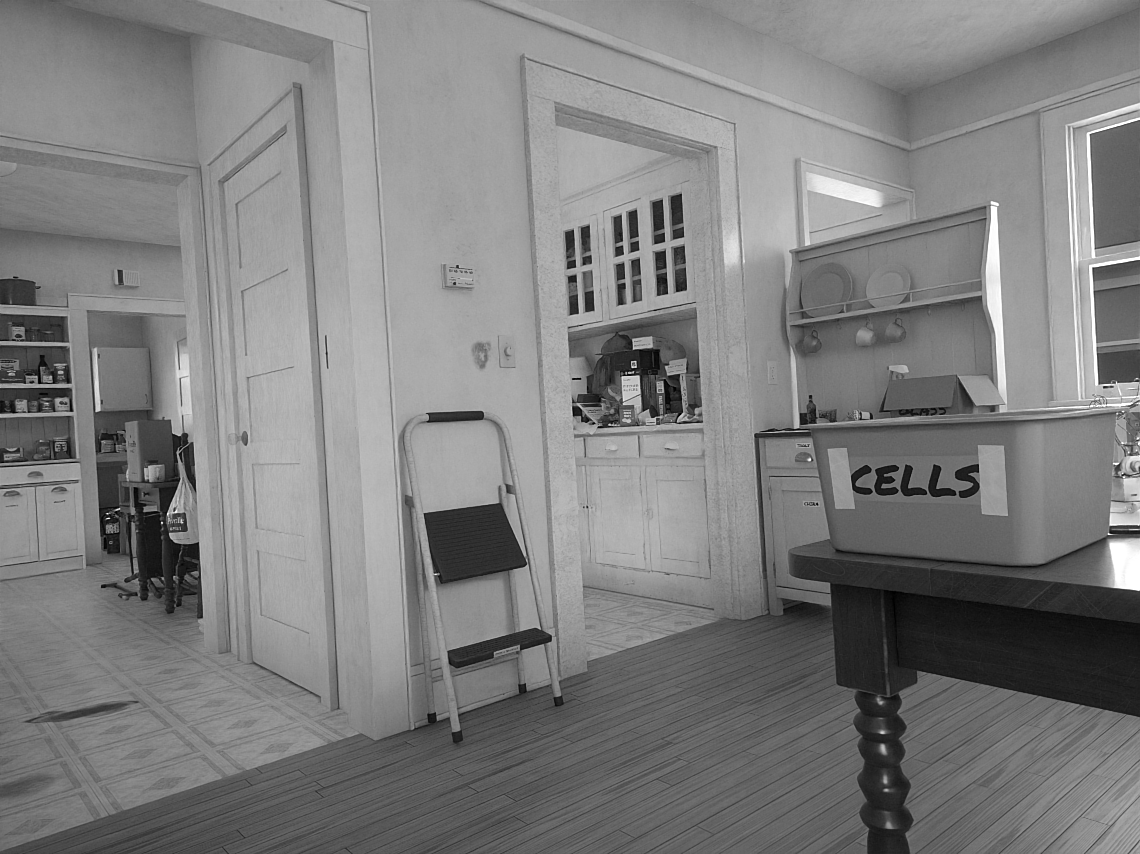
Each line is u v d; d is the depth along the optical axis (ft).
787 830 5.935
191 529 14.026
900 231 11.664
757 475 12.398
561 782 6.919
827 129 13.988
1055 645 2.650
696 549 12.780
